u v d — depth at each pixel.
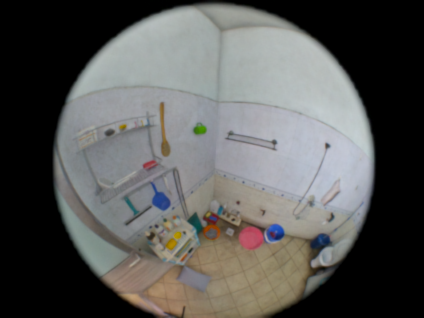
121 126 0.236
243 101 0.840
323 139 0.487
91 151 0.167
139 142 0.410
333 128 0.357
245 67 0.623
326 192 0.573
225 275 0.683
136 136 0.383
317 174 0.632
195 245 1.033
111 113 0.213
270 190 1.064
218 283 0.563
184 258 0.812
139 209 0.477
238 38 0.389
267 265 0.716
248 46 0.430
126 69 0.153
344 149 0.302
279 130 0.762
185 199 0.961
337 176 0.432
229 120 1.010
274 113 0.720
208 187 1.414
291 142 0.733
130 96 0.261
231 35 0.381
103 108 0.163
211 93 0.825
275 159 0.900
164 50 0.233
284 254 0.791
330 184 0.520
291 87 0.495
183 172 0.828
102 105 0.151
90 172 0.171
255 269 0.707
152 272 0.398
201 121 0.836
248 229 1.345
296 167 0.782
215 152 1.288
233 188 1.386
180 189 0.848
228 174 1.332
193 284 0.492
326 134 0.444
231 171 1.284
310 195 0.732
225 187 1.465
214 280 0.610
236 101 0.878
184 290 0.403
